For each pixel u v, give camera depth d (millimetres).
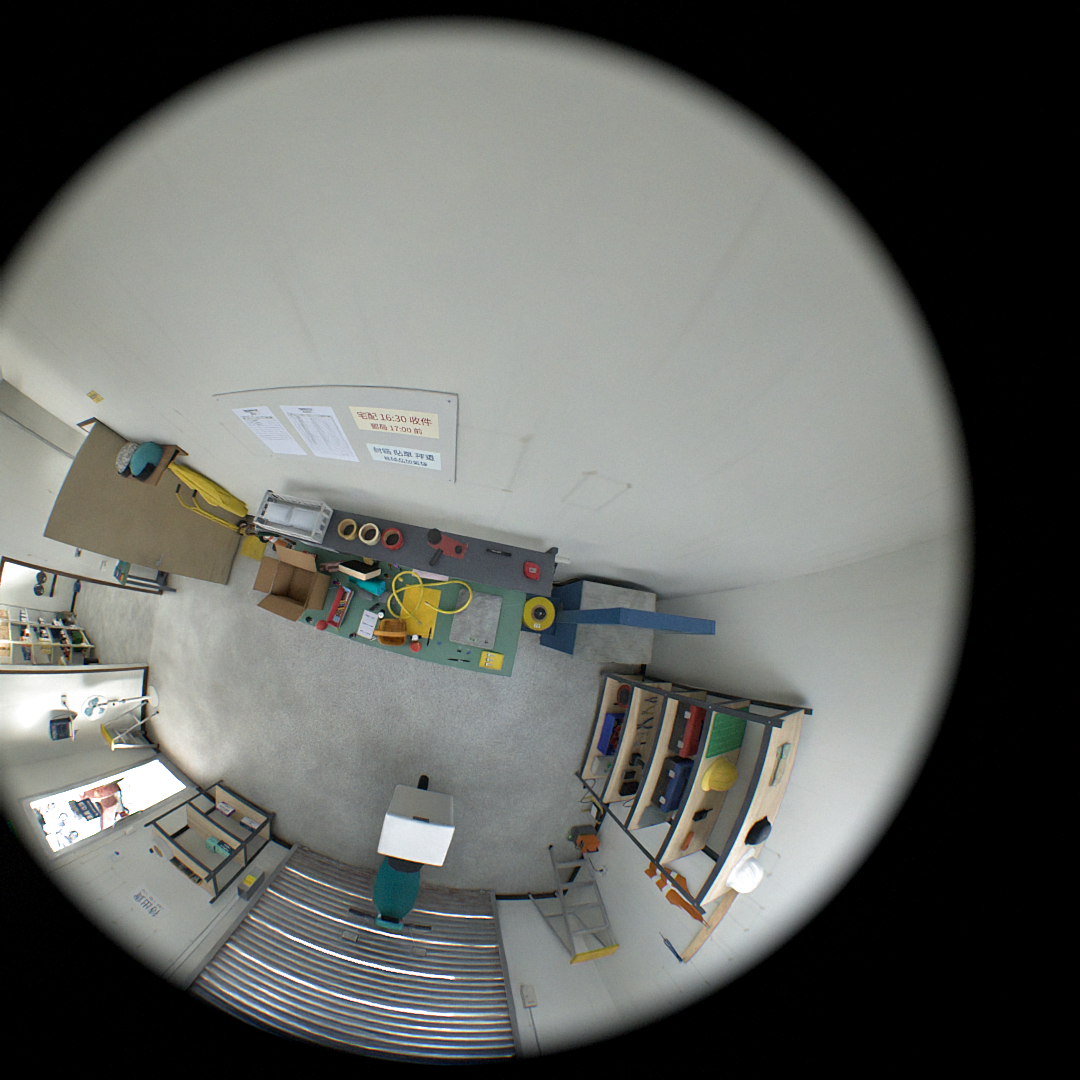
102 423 721
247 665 2108
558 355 365
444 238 210
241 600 2329
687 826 568
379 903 757
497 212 164
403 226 194
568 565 1633
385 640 1460
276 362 466
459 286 283
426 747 1925
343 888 1033
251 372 494
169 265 154
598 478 678
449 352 416
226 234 150
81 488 666
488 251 221
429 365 455
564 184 108
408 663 2183
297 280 270
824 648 432
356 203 156
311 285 284
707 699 1172
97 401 505
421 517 1373
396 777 1812
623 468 598
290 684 2077
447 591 1556
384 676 2141
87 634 1926
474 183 129
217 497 1621
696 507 625
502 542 1478
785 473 322
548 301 275
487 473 817
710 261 112
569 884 965
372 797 1723
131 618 2147
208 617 2247
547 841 1498
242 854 889
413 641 1415
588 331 301
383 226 194
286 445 851
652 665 1947
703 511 627
